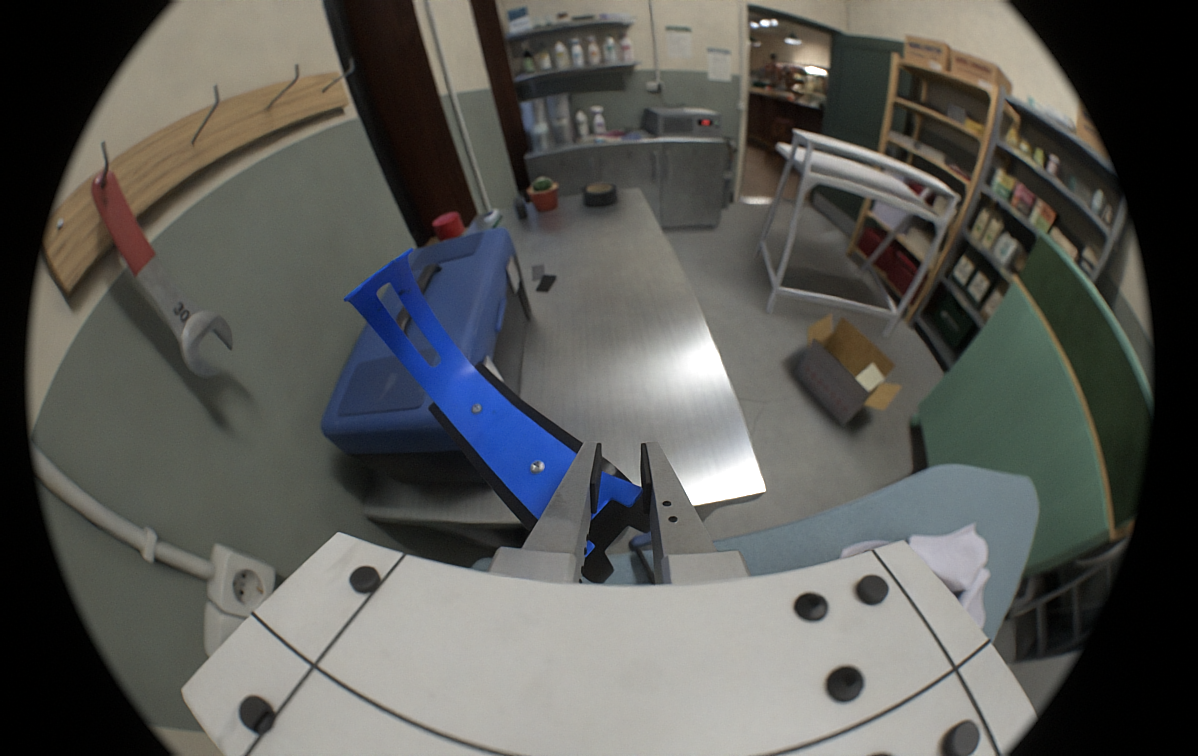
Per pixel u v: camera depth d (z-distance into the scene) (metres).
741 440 0.400
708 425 0.421
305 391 0.325
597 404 0.467
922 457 1.015
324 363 0.367
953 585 0.159
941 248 1.162
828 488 1.076
